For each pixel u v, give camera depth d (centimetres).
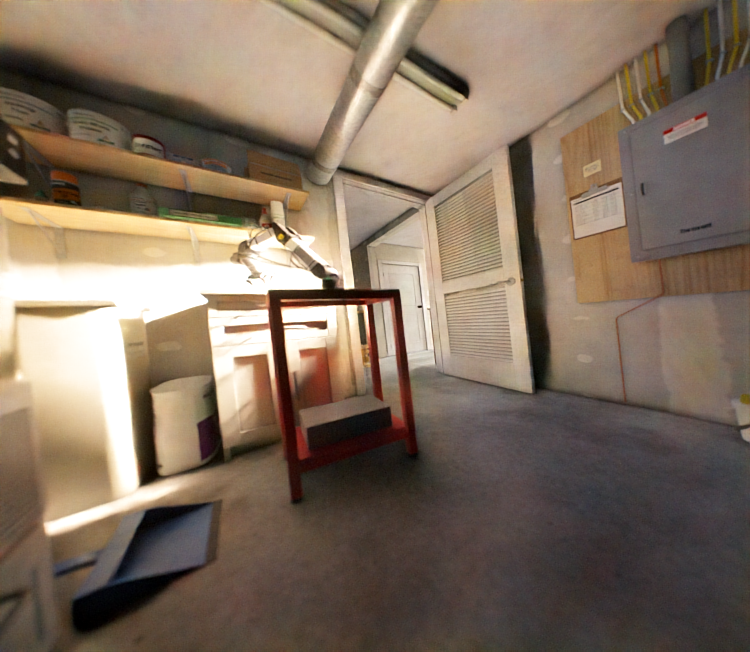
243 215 141.9
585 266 135.2
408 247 379.1
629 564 49.0
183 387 117.6
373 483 78.5
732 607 41.2
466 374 196.2
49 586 39.7
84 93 110.7
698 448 86.0
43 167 103.1
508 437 101.9
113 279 112.2
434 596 45.6
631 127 107.8
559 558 51.1
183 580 51.5
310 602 45.9
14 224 98.3
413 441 91.6
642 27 99.3
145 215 101.2
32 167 101.5
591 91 127.3
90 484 75.0
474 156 173.5
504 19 93.6
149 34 91.2
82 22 86.5
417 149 162.6
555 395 148.2
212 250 133.0
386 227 290.2
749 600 42.0
